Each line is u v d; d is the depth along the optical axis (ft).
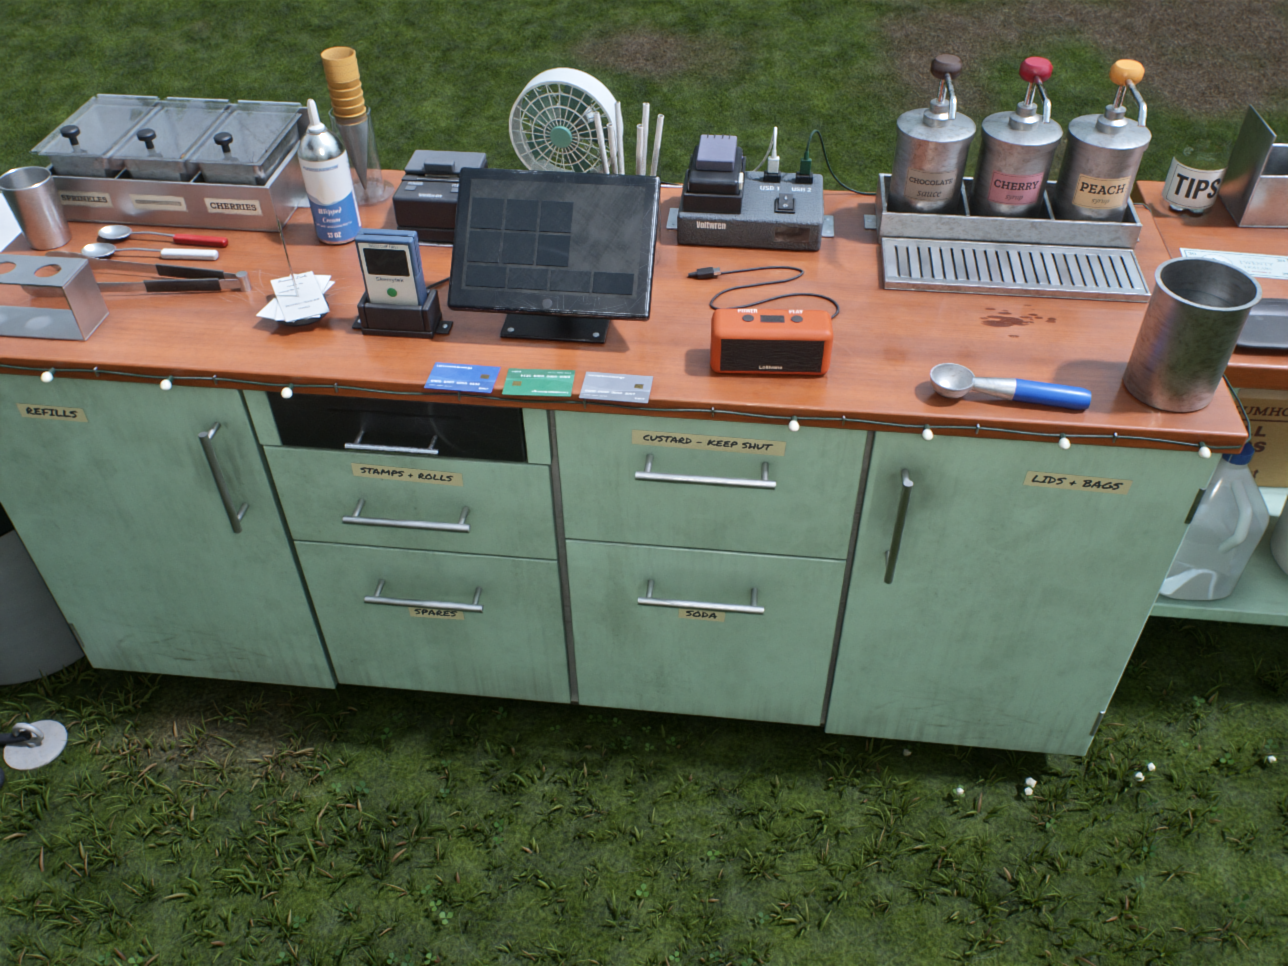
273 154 5.433
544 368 4.624
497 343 4.760
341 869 5.662
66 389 4.856
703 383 4.539
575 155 5.373
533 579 5.352
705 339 4.768
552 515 5.044
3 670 6.435
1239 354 4.873
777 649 5.496
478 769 6.089
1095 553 4.817
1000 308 4.923
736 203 5.197
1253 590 6.045
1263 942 5.347
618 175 4.636
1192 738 6.200
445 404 4.657
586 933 5.403
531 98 5.234
